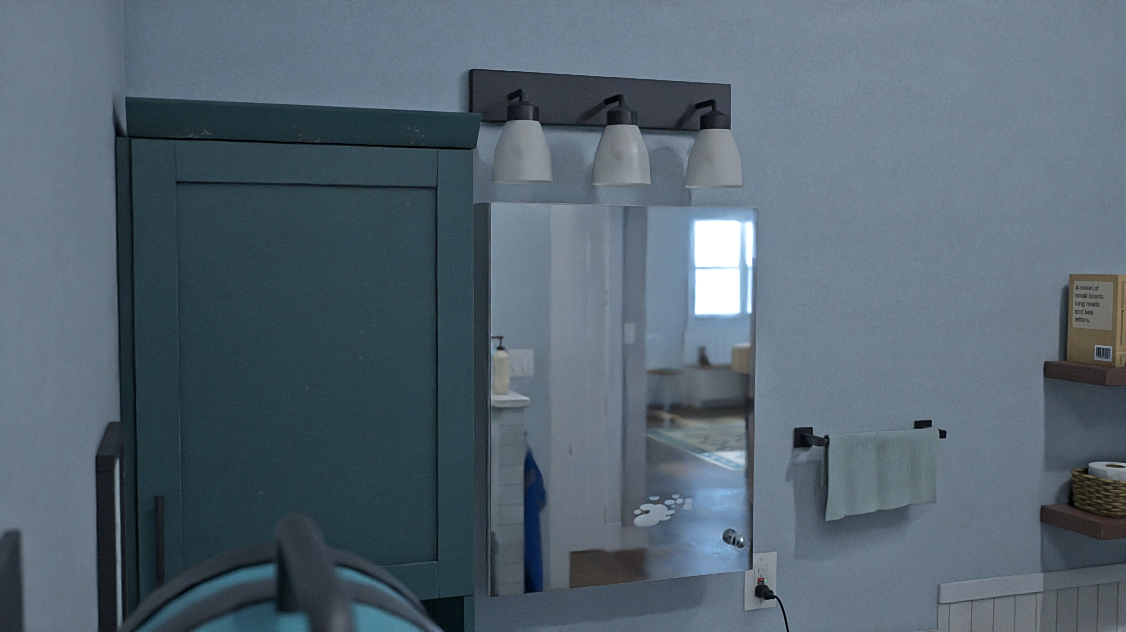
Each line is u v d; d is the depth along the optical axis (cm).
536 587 207.7
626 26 223.2
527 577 207.0
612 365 210.5
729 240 217.4
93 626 104.2
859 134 242.9
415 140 167.4
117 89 165.2
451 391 171.6
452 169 169.8
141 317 155.9
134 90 193.0
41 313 68.2
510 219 202.1
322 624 36.1
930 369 252.6
